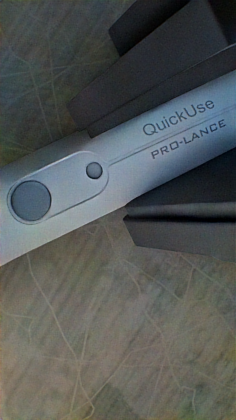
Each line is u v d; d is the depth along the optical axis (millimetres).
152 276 83
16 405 81
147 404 84
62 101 79
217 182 53
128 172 65
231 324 86
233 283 85
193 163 69
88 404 83
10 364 81
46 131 79
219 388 86
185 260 84
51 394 82
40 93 79
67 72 79
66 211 65
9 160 79
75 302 82
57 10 78
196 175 63
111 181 65
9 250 66
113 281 82
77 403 83
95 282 82
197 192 53
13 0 77
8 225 63
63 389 82
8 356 80
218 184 51
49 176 64
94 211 67
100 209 68
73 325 82
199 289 85
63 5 79
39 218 64
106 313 82
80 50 79
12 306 80
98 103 53
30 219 63
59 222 66
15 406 81
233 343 86
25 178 64
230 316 86
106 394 83
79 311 82
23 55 78
